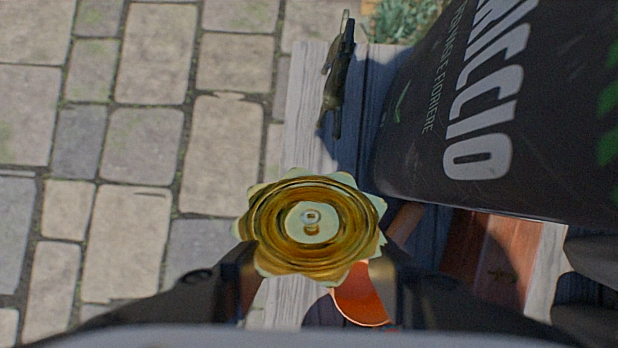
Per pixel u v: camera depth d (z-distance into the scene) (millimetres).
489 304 58
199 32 1200
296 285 283
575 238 279
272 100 1172
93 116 1174
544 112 70
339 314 280
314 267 88
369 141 295
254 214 104
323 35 1193
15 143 1167
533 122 73
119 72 1190
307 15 1201
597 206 59
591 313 250
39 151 1162
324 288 282
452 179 113
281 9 1206
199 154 1155
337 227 112
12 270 1123
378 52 303
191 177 1147
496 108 89
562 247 283
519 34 87
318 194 120
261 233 99
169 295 56
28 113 1177
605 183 54
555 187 66
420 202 289
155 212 1136
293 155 295
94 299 1110
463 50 125
